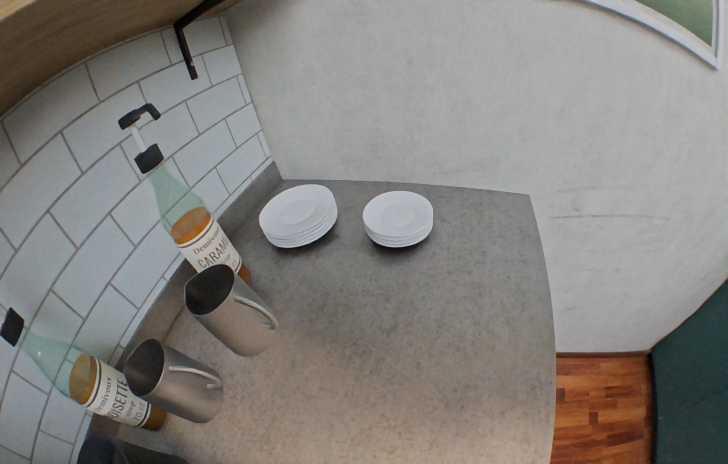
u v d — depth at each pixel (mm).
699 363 317
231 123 462
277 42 389
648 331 626
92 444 107
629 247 445
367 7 312
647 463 344
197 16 243
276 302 380
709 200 229
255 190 565
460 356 281
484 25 283
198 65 340
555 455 627
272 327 300
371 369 289
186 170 381
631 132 283
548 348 258
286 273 420
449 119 426
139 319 304
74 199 188
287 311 366
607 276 538
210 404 245
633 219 394
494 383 247
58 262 167
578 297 638
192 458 203
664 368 536
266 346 323
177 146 351
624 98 252
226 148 464
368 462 208
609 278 540
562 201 454
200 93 367
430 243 420
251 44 398
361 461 209
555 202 463
